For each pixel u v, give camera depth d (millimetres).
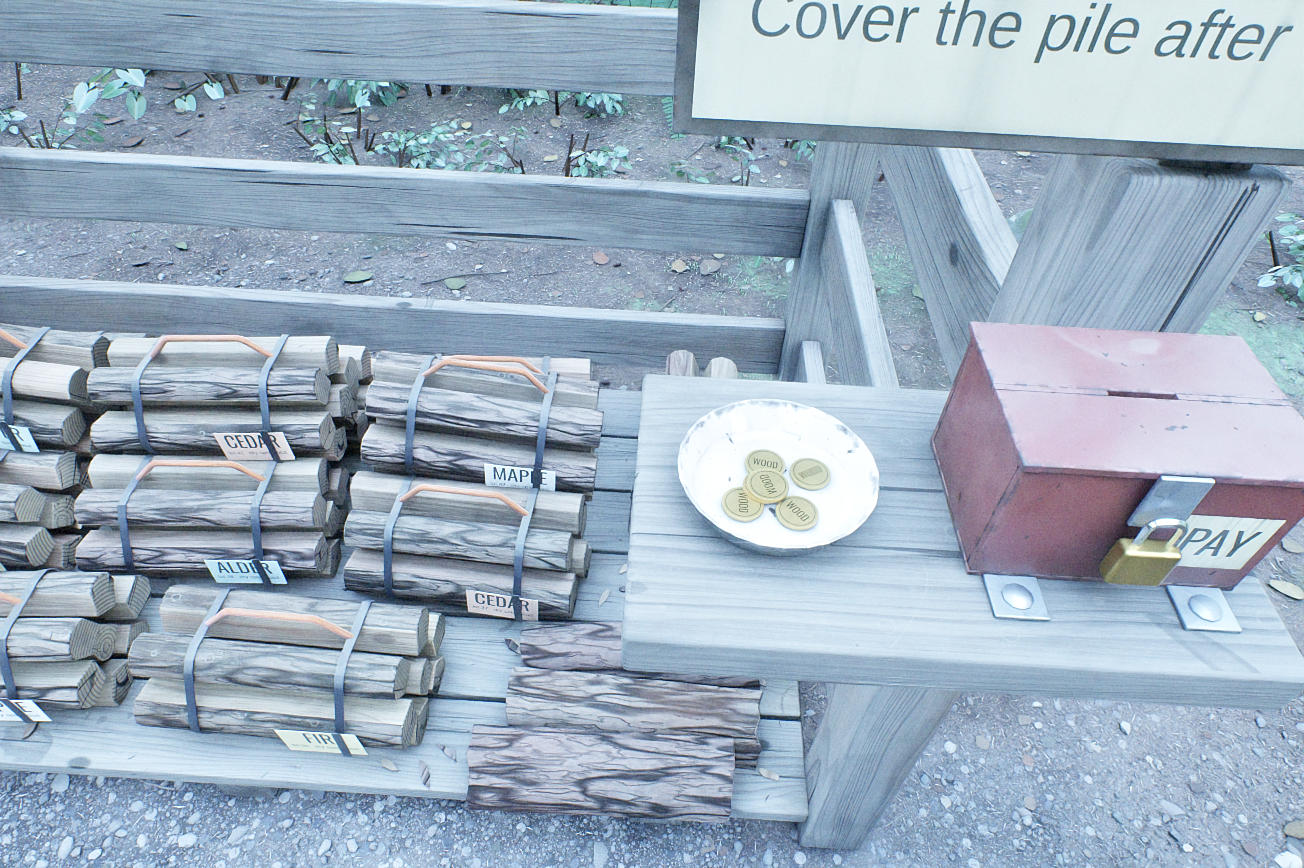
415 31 1212
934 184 816
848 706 928
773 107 401
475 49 1226
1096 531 395
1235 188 423
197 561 1246
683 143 2742
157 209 1455
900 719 867
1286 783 1259
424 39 1220
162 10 1210
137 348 1304
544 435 1232
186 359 1302
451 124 2558
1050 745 1292
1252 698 403
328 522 1309
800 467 469
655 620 401
